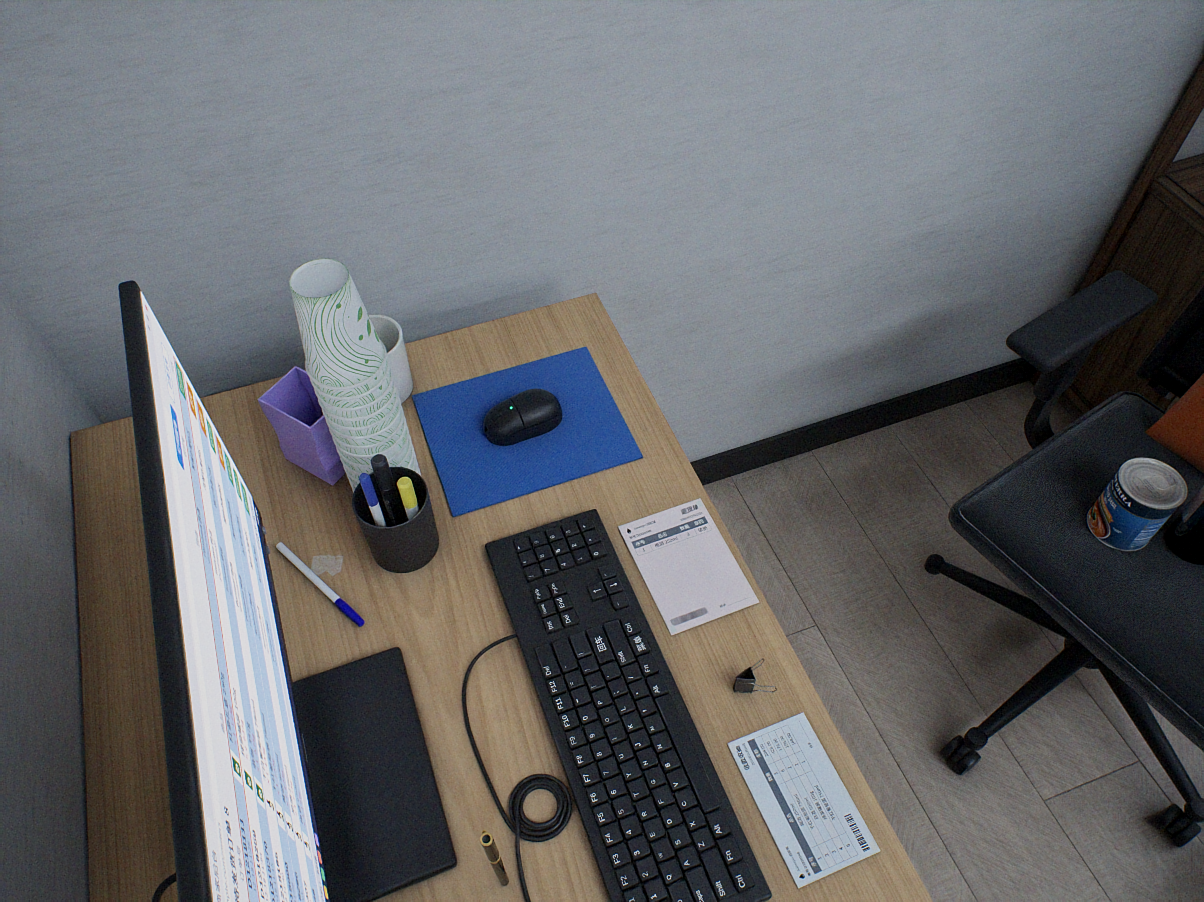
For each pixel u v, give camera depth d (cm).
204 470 76.0
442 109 115.8
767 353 177.9
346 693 95.2
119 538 108.3
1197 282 172.5
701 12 118.8
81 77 98.8
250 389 121.9
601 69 119.6
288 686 83.8
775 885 85.1
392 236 127.1
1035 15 139.4
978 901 153.4
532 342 126.7
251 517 91.5
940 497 201.3
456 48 110.7
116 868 86.7
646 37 118.6
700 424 187.6
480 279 138.3
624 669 95.5
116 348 124.9
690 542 107.1
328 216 121.3
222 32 100.3
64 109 100.5
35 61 96.2
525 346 126.2
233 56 102.4
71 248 112.3
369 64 108.4
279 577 104.9
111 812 89.7
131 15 96.1
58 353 122.3
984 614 184.4
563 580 102.7
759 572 190.4
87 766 92.4
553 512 109.8
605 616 100.0
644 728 92.5
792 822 88.3
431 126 117.0
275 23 101.4
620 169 132.5
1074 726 170.8
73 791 89.2
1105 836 159.4
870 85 137.8
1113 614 134.2
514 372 122.9
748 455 200.9
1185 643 130.7
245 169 112.5
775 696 95.9
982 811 161.8
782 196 148.1
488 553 105.0
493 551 105.0
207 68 102.4
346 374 90.7
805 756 92.1
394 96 112.3
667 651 99.0
